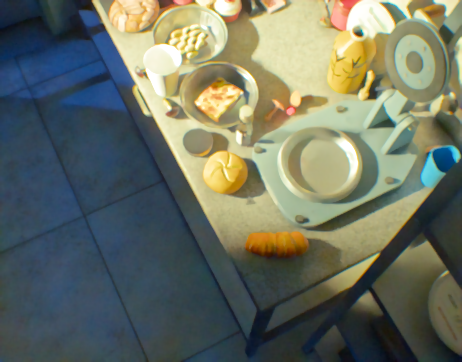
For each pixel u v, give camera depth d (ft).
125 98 7.356
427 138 4.535
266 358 6.644
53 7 8.124
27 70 8.307
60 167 7.650
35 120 7.952
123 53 4.842
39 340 6.689
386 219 4.235
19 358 6.600
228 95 4.555
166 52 4.486
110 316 6.821
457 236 2.864
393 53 3.701
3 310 6.830
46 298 6.900
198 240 6.555
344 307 4.616
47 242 7.200
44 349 6.647
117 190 7.520
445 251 2.832
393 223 4.223
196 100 4.519
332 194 4.164
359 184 4.274
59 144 7.798
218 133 4.524
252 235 4.045
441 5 3.822
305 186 4.258
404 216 4.248
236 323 6.309
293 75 4.772
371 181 4.286
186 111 4.453
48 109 8.031
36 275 7.018
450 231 2.874
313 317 6.283
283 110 4.585
